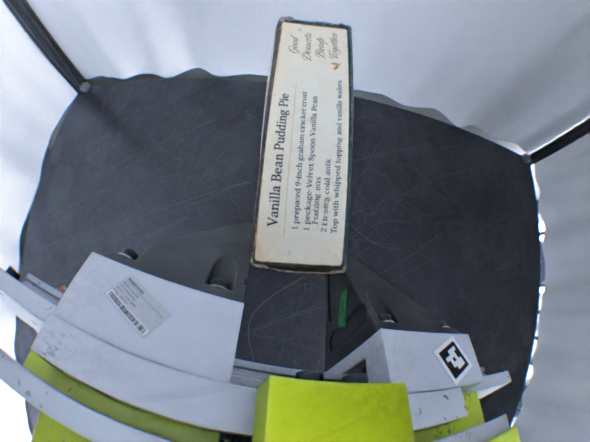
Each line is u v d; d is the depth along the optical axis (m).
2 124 0.219
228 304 0.056
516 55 0.218
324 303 0.338
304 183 0.086
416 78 0.352
